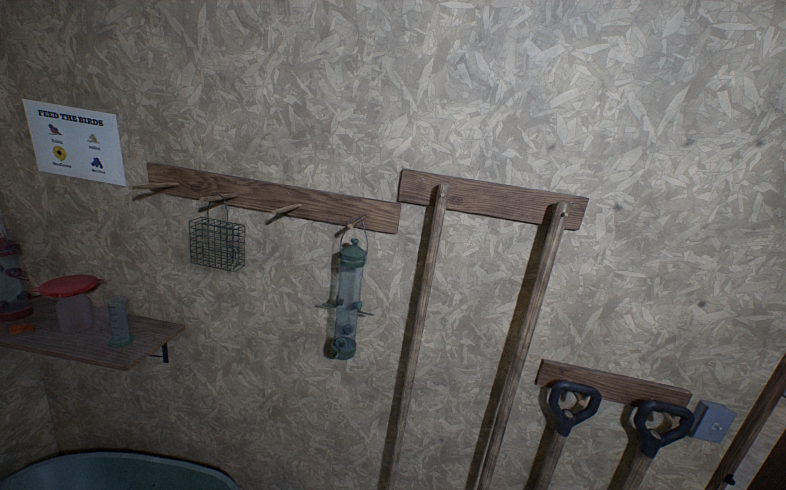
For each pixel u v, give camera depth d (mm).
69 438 1449
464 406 1104
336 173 936
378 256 991
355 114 881
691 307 899
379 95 858
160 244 1094
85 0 900
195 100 934
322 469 1290
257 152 952
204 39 883
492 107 827
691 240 850
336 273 1028
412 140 879
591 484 1119
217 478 1198
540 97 805
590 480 1115
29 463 1378
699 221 834
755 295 867
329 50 844
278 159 949
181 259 1100
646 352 955
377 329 1066
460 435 1142
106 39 922
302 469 1306
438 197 826
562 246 902
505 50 787
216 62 895
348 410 1184
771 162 777
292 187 945
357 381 1140
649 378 977
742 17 711
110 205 1078
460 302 995
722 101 756
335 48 841
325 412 1203
